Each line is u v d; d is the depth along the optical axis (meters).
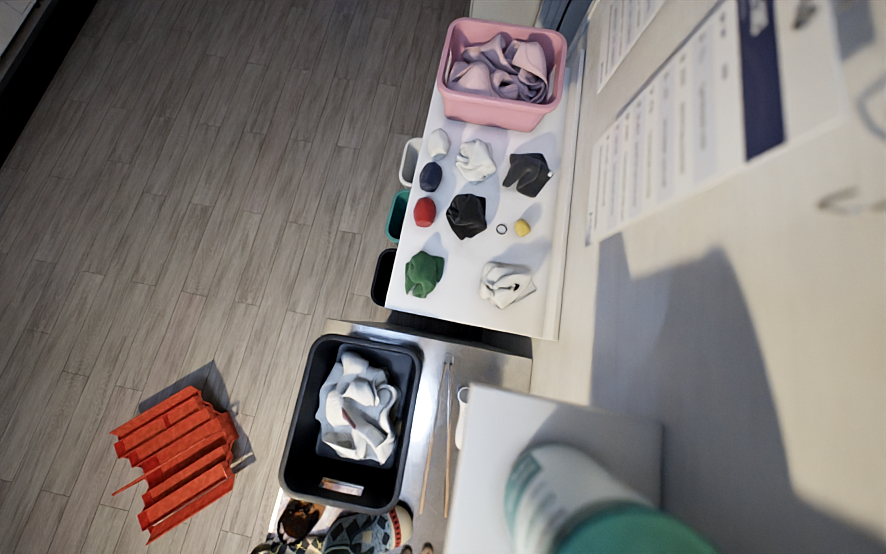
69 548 1.420
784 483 0.213
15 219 1.804
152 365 1.609
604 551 0.185
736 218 0.287
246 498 1.464
